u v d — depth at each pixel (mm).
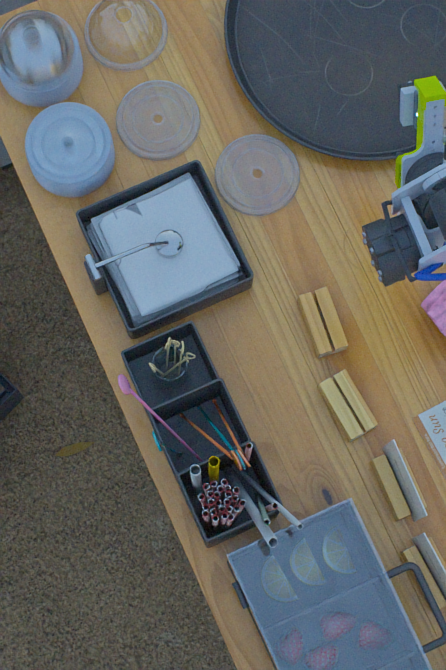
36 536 2216
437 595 1427
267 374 1501
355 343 1509
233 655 1437
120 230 1493
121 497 2229
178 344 1404
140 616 2189
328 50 1577
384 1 1590
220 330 1512
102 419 2257
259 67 1572
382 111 1561
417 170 1317
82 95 1570
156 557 2209
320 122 1558
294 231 1536
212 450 1478
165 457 1481
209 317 1515
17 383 2269
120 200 1518
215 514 1271
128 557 2209
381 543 1462
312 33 1581
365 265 1528
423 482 1476
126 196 1514
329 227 1537
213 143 1558
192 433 1482
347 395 1472
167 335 1459
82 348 2282
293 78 1569
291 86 1567
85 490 2232
